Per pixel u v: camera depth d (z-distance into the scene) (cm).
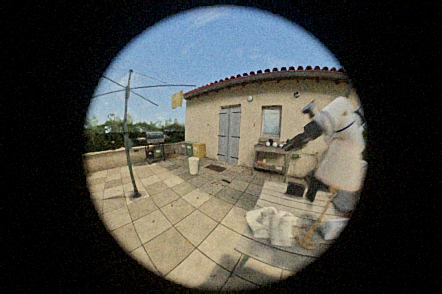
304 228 25.1
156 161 303.8
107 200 86.2
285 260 17.0
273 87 229.6
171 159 342.0
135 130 273.9
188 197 144.9
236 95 294.2
